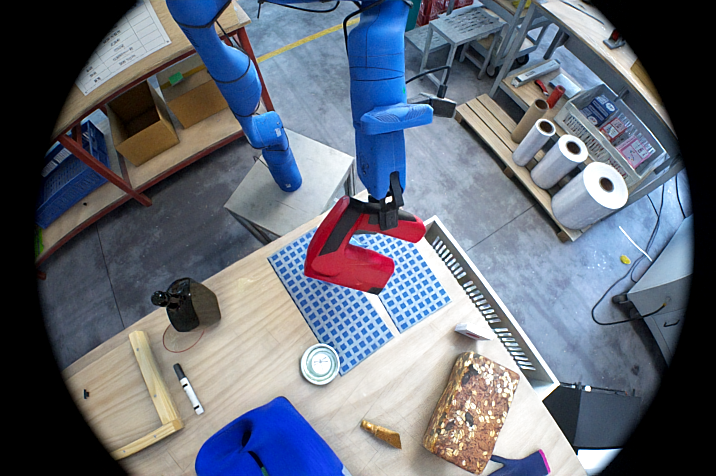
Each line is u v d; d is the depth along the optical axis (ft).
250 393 2.264
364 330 2.423
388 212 1.482
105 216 5.488
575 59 7.036
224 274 2.590
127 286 5.009
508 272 5.097
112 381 2.215
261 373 2.317
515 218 5.439
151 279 5.057
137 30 2.900
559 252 5.216
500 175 5.752
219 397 2.249
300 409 2.229
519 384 2.277
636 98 3.630
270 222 3.356
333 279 1.710
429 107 1.091
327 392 2.273
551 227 5.381
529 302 4.918
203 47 1.490
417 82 6.580
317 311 2.474
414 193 5.616
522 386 2.271
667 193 5.676
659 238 5.306
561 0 4.146
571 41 4.299
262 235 4.442
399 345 2.391
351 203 1.500
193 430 2.156
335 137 6.054
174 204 5.559
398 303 2.496
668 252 4.504
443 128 6.132
